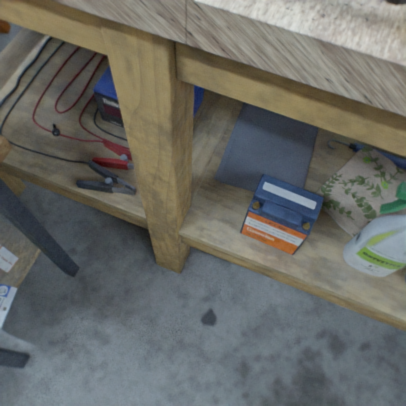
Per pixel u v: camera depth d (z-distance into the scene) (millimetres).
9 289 804
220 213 787
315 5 263
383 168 839
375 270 712
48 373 929
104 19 349
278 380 942
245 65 348
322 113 362
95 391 916
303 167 823
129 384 926
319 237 773
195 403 914
